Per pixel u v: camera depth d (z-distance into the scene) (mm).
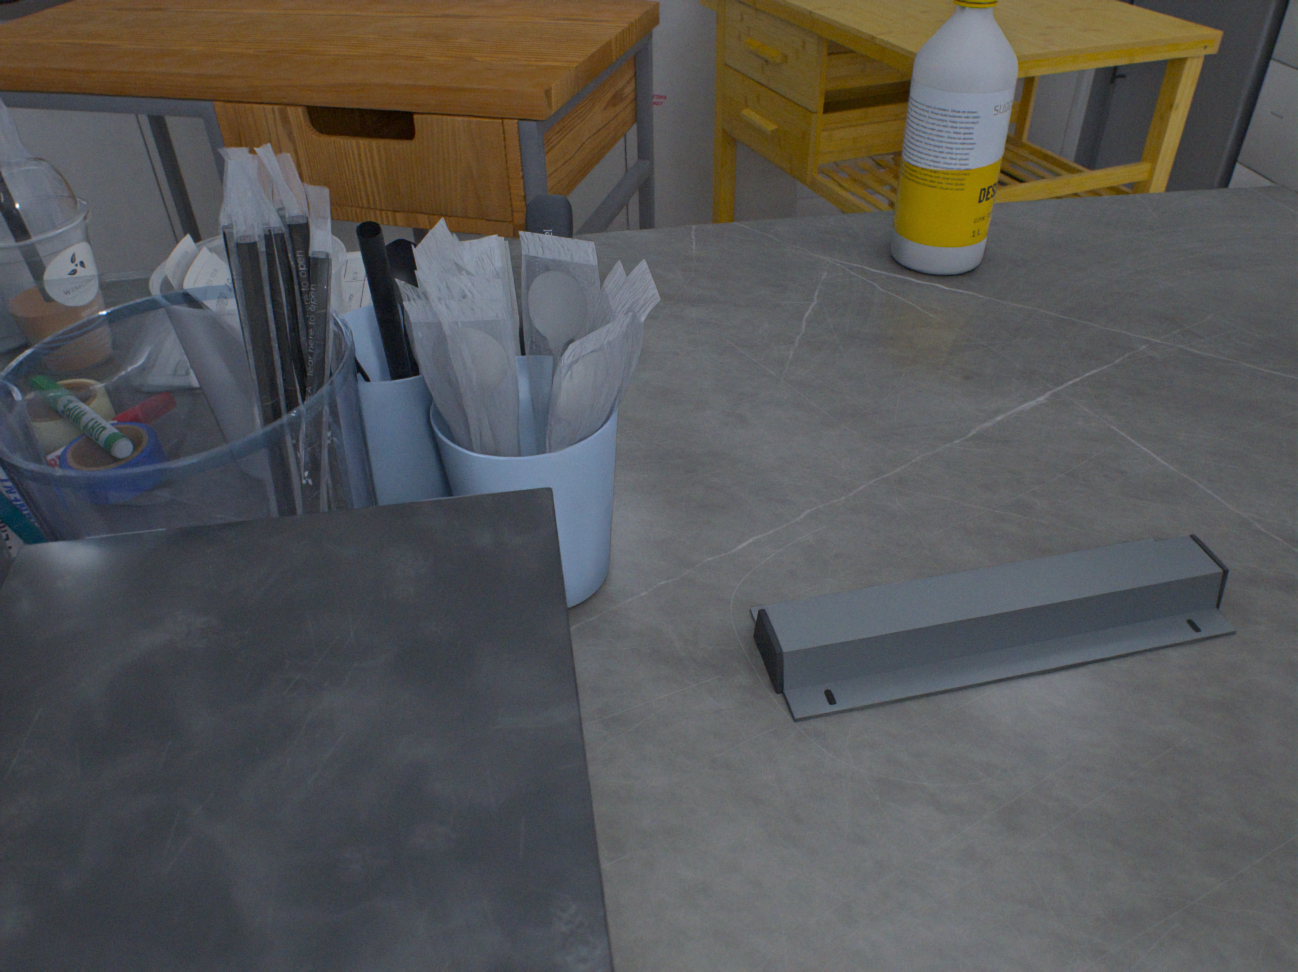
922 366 751
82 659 289
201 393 740
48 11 1562
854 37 1573
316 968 215
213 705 275
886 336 789
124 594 312
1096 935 394
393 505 346
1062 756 465
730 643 528
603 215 1432
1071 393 718
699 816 444
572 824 244
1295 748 464
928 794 451
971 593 519
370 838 241
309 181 1257
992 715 486
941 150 802
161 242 2410
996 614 507
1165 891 409
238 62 1241
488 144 1155
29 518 543
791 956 392
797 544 591
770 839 434
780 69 1842
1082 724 480
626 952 394
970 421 691
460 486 494
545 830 242
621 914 408
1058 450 662
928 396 718
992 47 759
